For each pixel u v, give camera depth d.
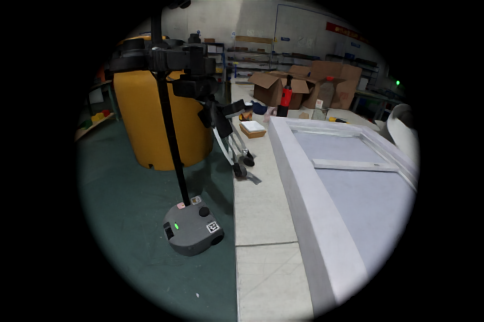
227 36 5.904
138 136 1.360
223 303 0.710
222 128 0.416
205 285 0.779
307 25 5.805
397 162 0.513
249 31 5.854
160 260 0.861
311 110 1.276
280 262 0.286
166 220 0.935
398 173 0.493
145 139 1.365
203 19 5.439
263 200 0.418
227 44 6.082
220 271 0.851
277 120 0.715
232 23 5.634
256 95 1.463
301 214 0.316
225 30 5.765
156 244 0.942
